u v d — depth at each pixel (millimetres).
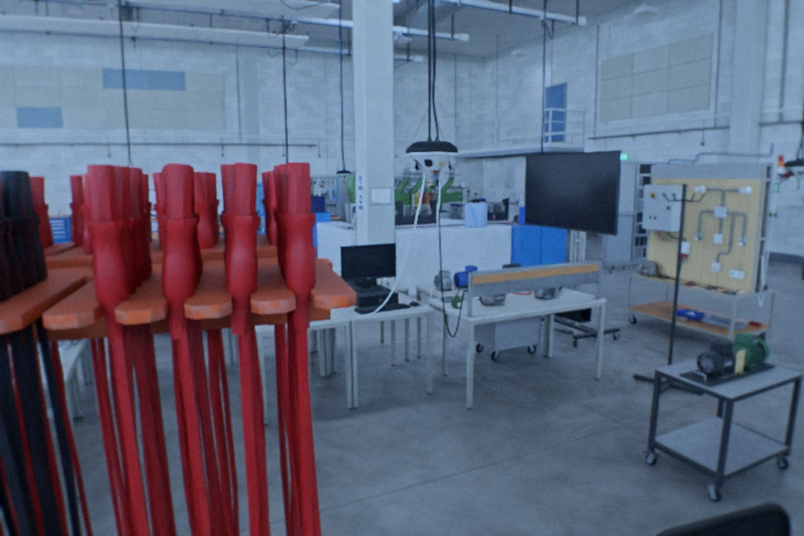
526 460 3320
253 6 11592
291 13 12177
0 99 14345
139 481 171
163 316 157
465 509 2825
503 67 19701
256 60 17212
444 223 12362
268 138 17775
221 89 16868
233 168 175
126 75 15644
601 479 3082
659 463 3236
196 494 179
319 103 18321
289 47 15947
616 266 10653
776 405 4007
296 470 230
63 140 15227
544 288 4237
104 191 153
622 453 3374
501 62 19786
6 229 168
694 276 5837
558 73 17026
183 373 171
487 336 5183
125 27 12773
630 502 2845
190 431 175
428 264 8179
